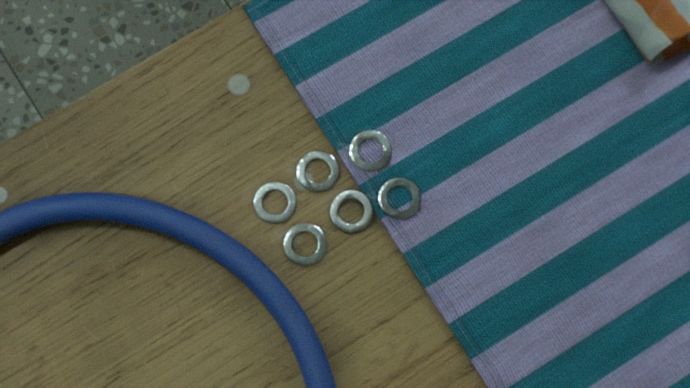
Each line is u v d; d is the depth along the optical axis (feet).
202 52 2.064
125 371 1.912
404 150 2.017
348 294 1.961
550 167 2.020
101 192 1.990
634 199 2.010
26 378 1.903
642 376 1.930
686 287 1.973
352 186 2.011
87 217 1.940
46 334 1.923
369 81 2.048
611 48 2.083
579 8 2.101
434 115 2.036
